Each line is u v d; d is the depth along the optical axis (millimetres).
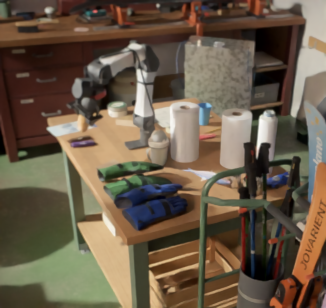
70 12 3456
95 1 3547
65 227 3134
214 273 2585
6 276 2743
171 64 4568
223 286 2341
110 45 3648
